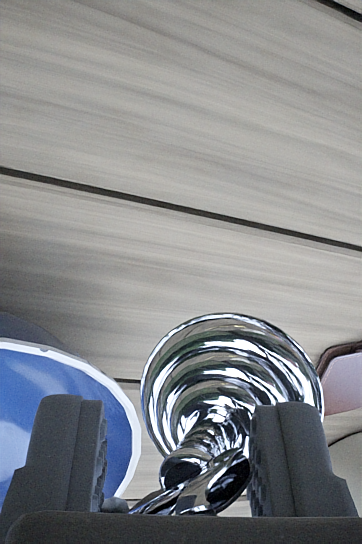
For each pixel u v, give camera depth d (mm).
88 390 472
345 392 635
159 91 394
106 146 405
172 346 166
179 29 374
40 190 408
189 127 416
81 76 372
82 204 424
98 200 427
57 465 119
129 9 357
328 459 125
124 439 467
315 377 164
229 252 491
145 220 448
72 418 129
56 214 422
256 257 503
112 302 482
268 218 484
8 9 335
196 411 156
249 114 425
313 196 486
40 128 383
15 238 422
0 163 387
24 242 426
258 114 427
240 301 526
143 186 431
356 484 675
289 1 386
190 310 513
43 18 345
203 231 471
